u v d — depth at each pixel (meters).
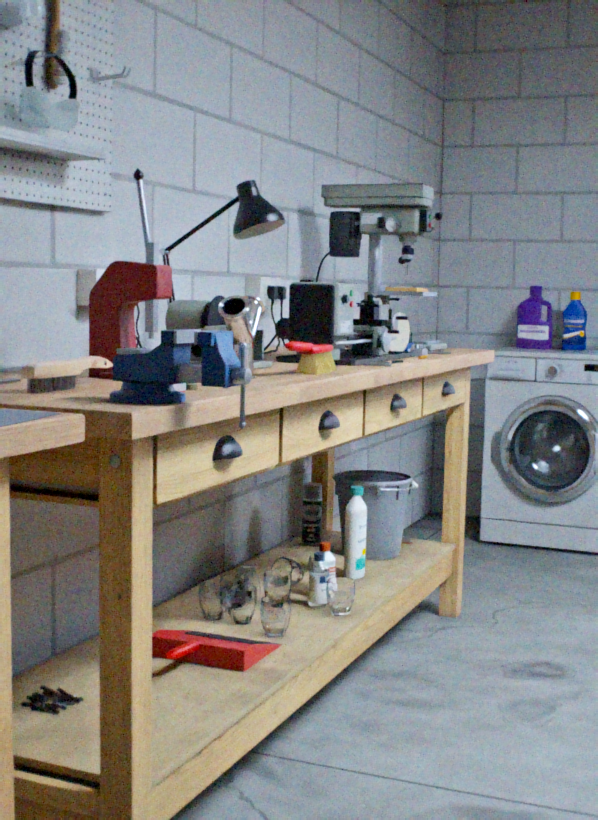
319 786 2.458
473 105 5.348
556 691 3.085
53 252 2.507
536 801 2.398
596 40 5.094
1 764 1.550
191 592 3.077
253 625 2.785
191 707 2.222
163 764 1.948
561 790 2.454
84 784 2.437
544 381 4.755
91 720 2.140
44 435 1.506
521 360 4.784
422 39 5.023
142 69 2.807
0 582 1.527
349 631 2.792
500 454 4.822
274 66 3.551
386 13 4.538
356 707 2.942
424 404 3.248
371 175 4.476
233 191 3.329
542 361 4.749
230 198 3.318
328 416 2.489
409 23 4.833
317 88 3.896
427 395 3.272
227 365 1.725
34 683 2.332
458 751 2.664
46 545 2.547
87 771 1.911
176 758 1.975
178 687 2.334
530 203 5.284
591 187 5.167
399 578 3.280
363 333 3.061
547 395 4.760
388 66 4.603
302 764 2.574
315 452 2.513
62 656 2.511
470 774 2.534
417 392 3.173
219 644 2.615
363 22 4.290
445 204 5.445
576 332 5.058
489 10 5.274
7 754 1.562
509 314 5.372
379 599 3.048
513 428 4.783
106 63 2.607
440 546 3.710
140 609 1.791
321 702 2.973
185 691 2.311
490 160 5.340
